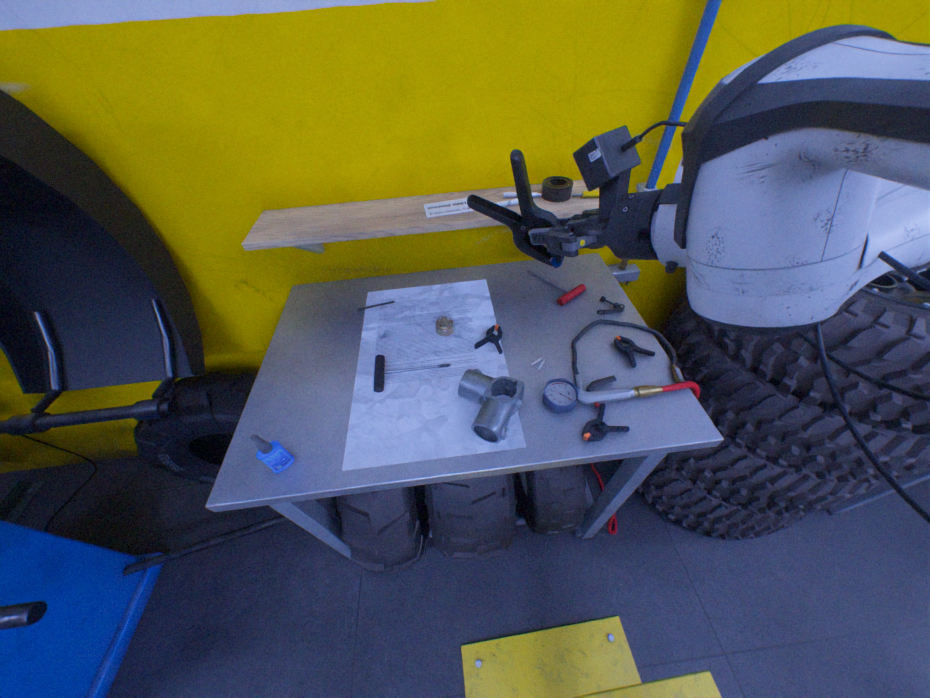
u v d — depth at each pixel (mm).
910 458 722
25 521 1452
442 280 981
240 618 1191
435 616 1168
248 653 1127
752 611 1137
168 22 601
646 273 1146
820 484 885
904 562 1208
